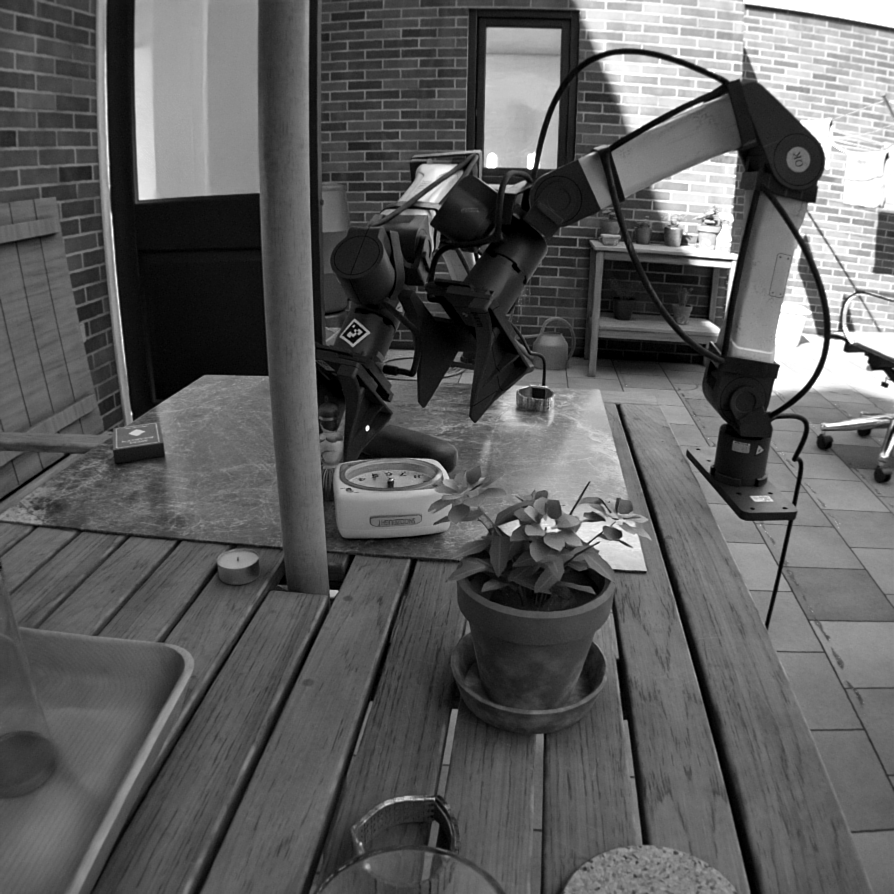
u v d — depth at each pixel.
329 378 0.780
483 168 4.249
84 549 0.674
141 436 0.911
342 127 4.185
